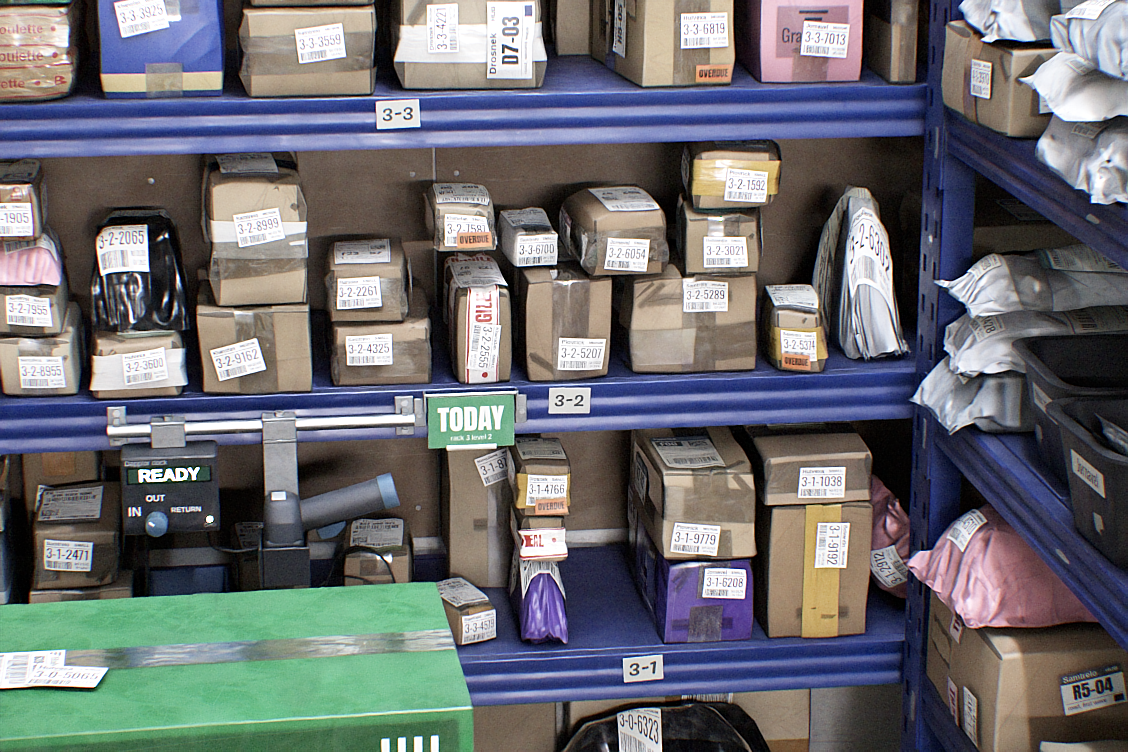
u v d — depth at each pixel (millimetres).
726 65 2939
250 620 2173
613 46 3026
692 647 3131
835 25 2946
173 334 2959
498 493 3292
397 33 2906
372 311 2970
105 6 2827
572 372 3010
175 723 1962
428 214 3026
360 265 2965
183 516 2911
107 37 2838
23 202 2866
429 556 3449
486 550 3314
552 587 3120
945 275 2919
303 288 2949
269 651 2106
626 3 2969
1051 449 2653
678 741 3478
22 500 3431
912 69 2955
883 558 3206
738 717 3562
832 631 3156
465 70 2908
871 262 3070
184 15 2842
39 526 3014
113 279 2949
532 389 2997
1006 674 2740
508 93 2901
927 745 3084
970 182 2888
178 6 2840
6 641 2126
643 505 3220
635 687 3125
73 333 2969
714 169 2953
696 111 2929
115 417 2932
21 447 2933
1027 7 2614
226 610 2196
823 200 3464
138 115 2846
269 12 2846
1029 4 2615
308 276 3396
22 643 2122
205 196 2969
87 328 3253
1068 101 2364
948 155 2875
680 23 2917
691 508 3083
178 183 3337
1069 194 2461
